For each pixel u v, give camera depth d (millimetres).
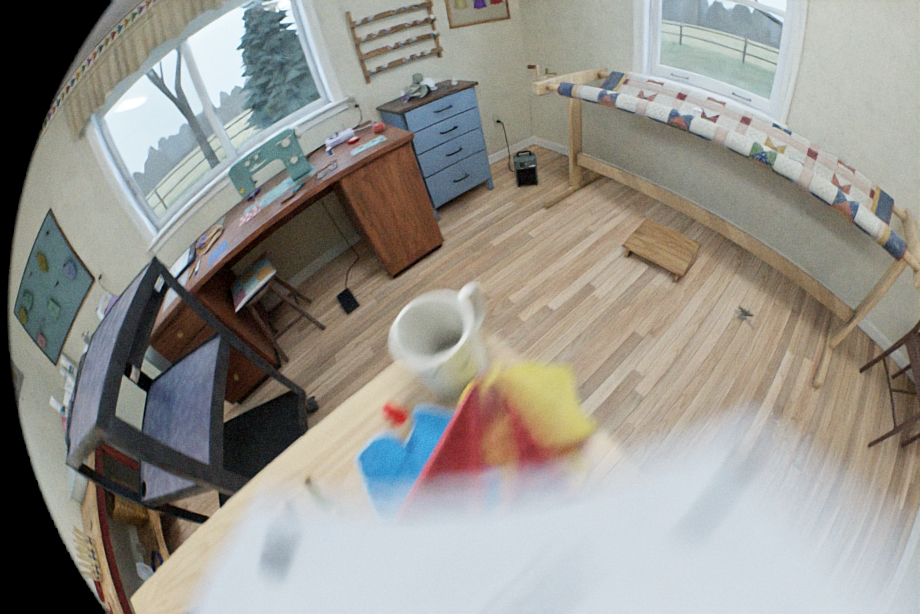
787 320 1319
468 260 1786
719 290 1485
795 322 1304
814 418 996
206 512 901
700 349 1304
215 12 477
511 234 1883
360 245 2017
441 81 1718
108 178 451
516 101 2241
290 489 283
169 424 559
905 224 621
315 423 1257
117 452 558
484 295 1618
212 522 235
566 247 1769
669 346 1335
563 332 1439
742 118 1070
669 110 1011
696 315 1412
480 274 1710
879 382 976
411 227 1594
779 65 884
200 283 863
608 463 289
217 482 478
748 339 1294
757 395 1127
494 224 1960
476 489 76
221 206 1191
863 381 1014
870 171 768
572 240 1800
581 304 1522
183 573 156
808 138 979
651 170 1946
